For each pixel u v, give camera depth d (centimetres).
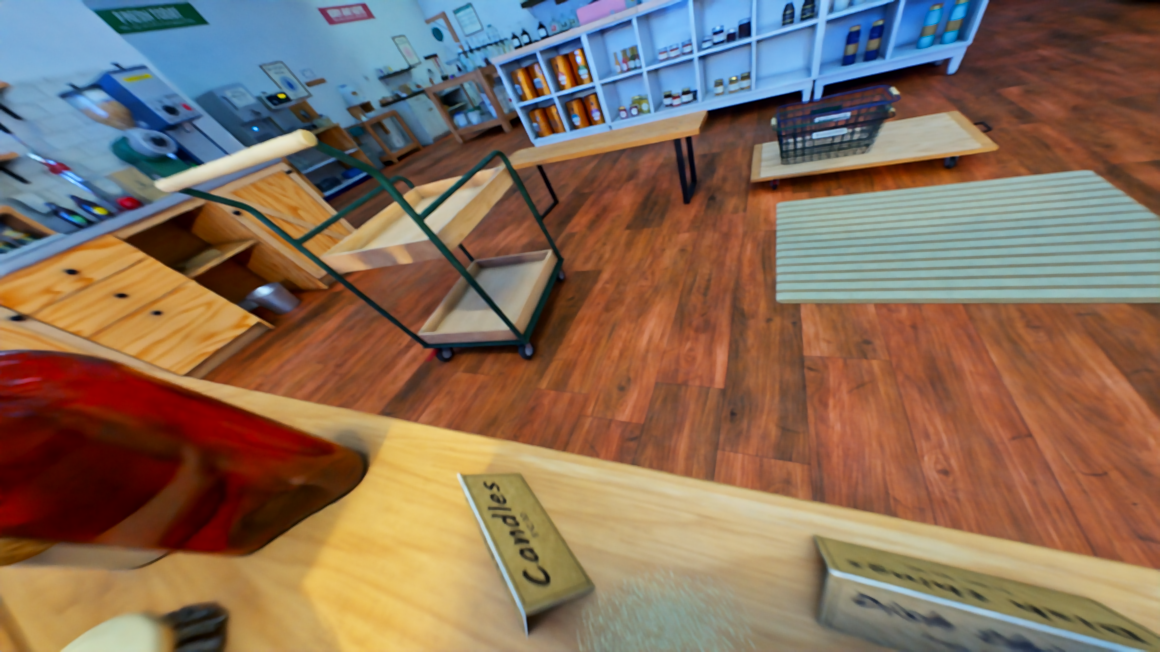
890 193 151.1
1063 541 61.7
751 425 92.4
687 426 97.1
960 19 216.0
